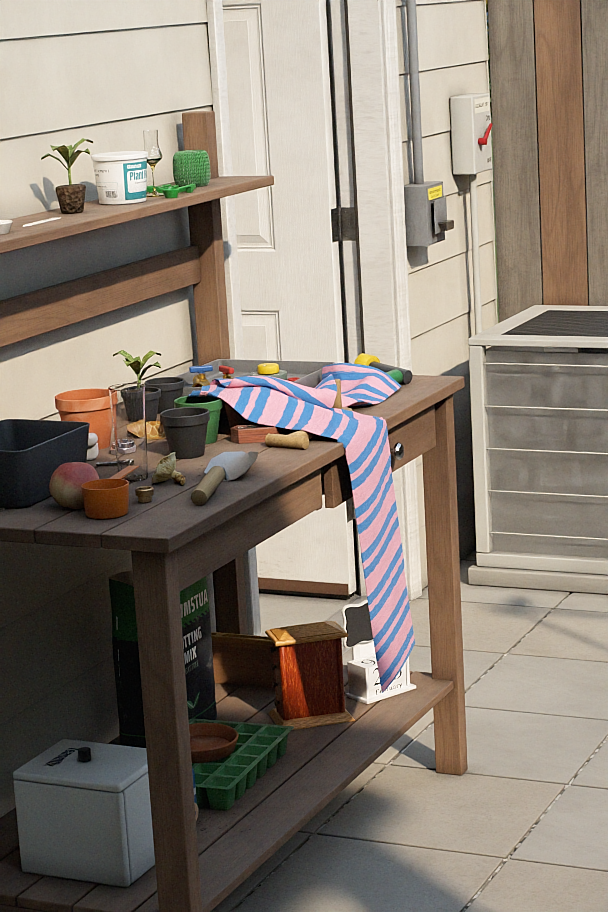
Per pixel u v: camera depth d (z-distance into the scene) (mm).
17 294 3851
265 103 5500
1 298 3803
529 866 3957
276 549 5784
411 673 4457
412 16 5461
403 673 4332
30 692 3948
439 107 5775
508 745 4588
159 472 3471
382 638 3903
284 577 5793
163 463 3473
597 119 6021
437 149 5780
